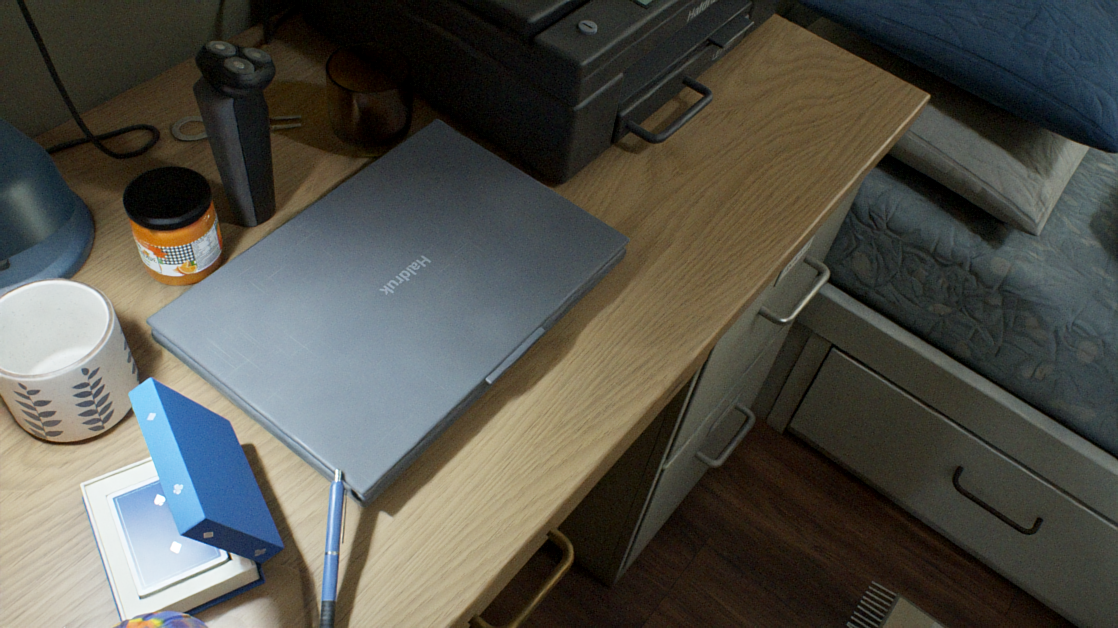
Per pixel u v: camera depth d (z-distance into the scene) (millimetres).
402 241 821
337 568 644
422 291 790
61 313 704
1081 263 1270
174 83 953
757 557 1527
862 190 1322
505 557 684
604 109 895
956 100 1276
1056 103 1156
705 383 1077
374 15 943
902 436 1490
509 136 921
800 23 1544
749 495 1596
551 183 930
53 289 684
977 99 1278
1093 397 1271
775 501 1595
